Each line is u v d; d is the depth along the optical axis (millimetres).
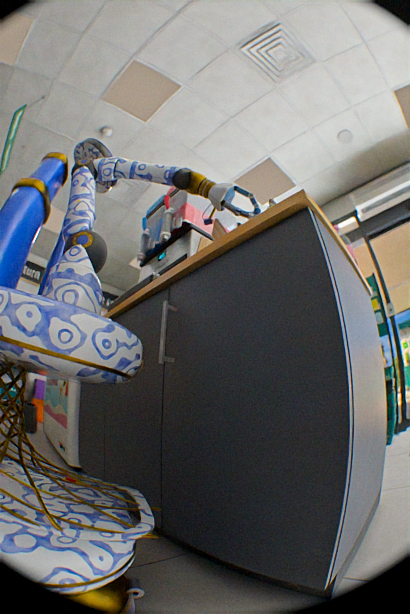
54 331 325
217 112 1897
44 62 1050
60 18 663
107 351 380
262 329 446
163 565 271
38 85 1273
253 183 2716
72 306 366
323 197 2786
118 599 82
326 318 355
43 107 1545
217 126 2051
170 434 519
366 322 535
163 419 558
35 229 530
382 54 819
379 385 512
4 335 285
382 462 448
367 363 420
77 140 2061
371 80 1149
